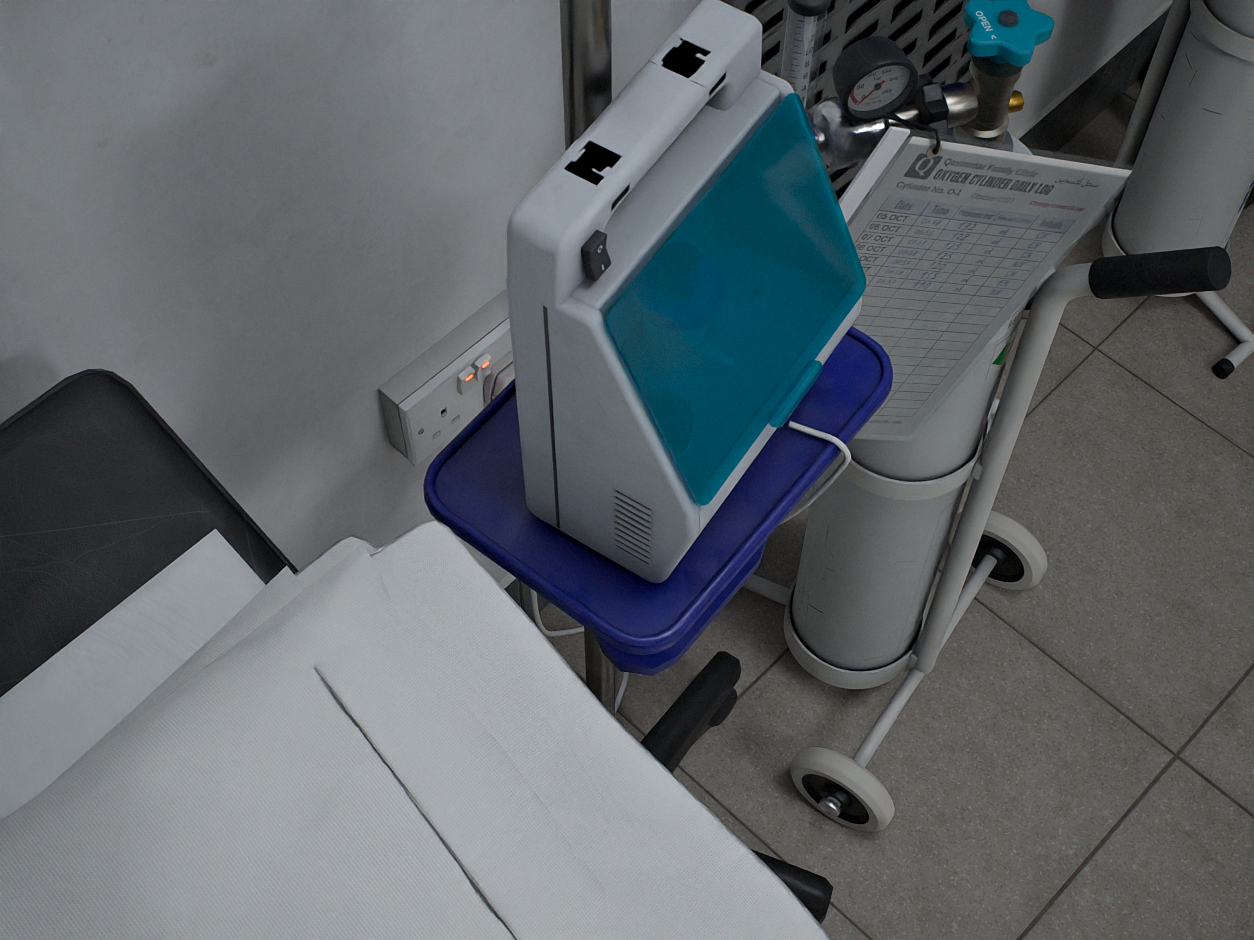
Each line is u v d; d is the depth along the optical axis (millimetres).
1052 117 2244
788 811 1844
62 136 976
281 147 1126
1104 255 2184
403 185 1256
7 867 706
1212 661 1941
